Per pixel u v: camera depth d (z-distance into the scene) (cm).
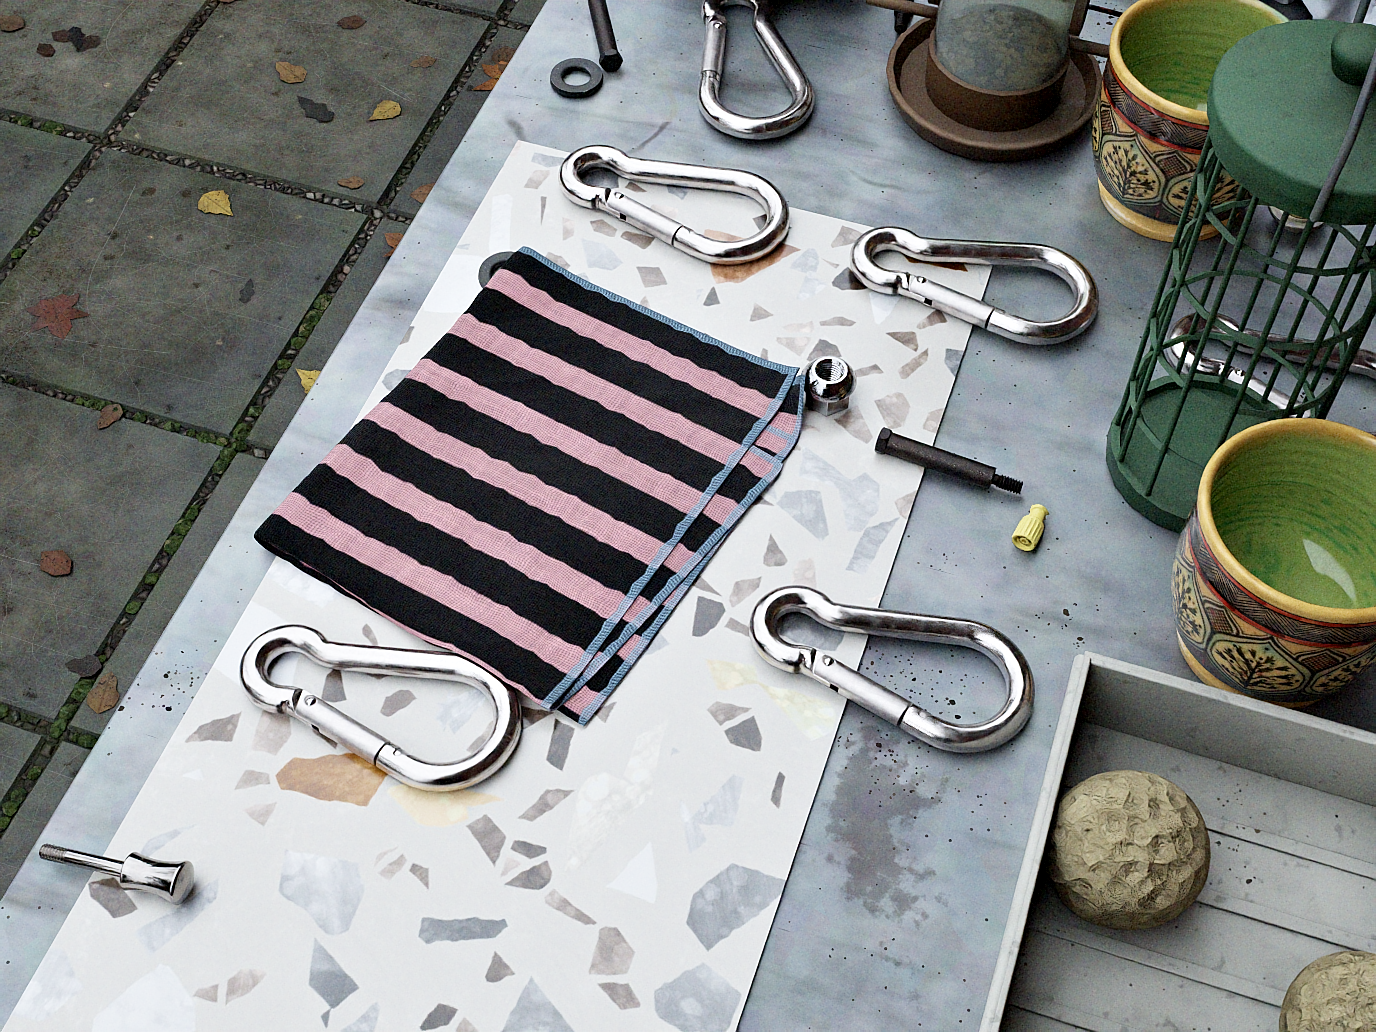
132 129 209.7
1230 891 64.4
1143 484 74.5
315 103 212.2
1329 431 66.3
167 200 202.9
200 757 67.5
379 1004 61.9
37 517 177.1
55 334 190.9
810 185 85.8
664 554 72.4
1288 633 63.0
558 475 74.7
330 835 65.6
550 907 64.0
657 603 71.2
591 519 73.4
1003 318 79.1
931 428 76.9
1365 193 57.1
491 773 66.6
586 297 80.9
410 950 63.1
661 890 64.4
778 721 68.5
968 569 72.9
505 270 81.0
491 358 78.5
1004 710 67.9
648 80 90.1
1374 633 62.8
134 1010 61.8
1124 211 83.7
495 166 86.5
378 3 223.1
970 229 84.1
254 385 187.0
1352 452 66.6
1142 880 60.0
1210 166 64.0
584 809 66.3
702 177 84.5
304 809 66.3
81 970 62.6
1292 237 83.9
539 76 90.3
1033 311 81.1
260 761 67.4
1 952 63.2
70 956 62.9
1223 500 69.2
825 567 72.6
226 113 211.3
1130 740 68.0
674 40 91.9
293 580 72.2
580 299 80.8
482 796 66.6
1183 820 60.5
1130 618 71.6
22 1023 61.5
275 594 71.8
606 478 74.7
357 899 64.2
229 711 68.7
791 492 74.8
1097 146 82.0
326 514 73.4
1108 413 77.7
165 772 67.1
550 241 83.2
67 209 202.0
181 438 183.0
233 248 198.5
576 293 81.0
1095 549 73.5
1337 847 65.4
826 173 86.3
